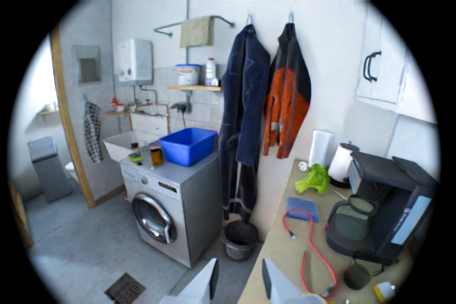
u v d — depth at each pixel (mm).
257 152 1210
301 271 447
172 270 1304
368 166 409
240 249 1334
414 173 349
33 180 1865
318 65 914
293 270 458
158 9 1218
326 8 755
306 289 394
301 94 1021
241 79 1125
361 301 341
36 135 1814
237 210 1621
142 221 1323
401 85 351
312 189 855
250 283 426
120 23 1454
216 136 1431
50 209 1734
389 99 426
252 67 959
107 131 1897
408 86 331
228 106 1097
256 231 1449
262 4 902
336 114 971
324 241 550
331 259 480
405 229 359
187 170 1102
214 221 1538
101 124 1803
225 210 1500
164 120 1616
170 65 1384
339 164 856
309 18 823
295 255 506
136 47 1236
